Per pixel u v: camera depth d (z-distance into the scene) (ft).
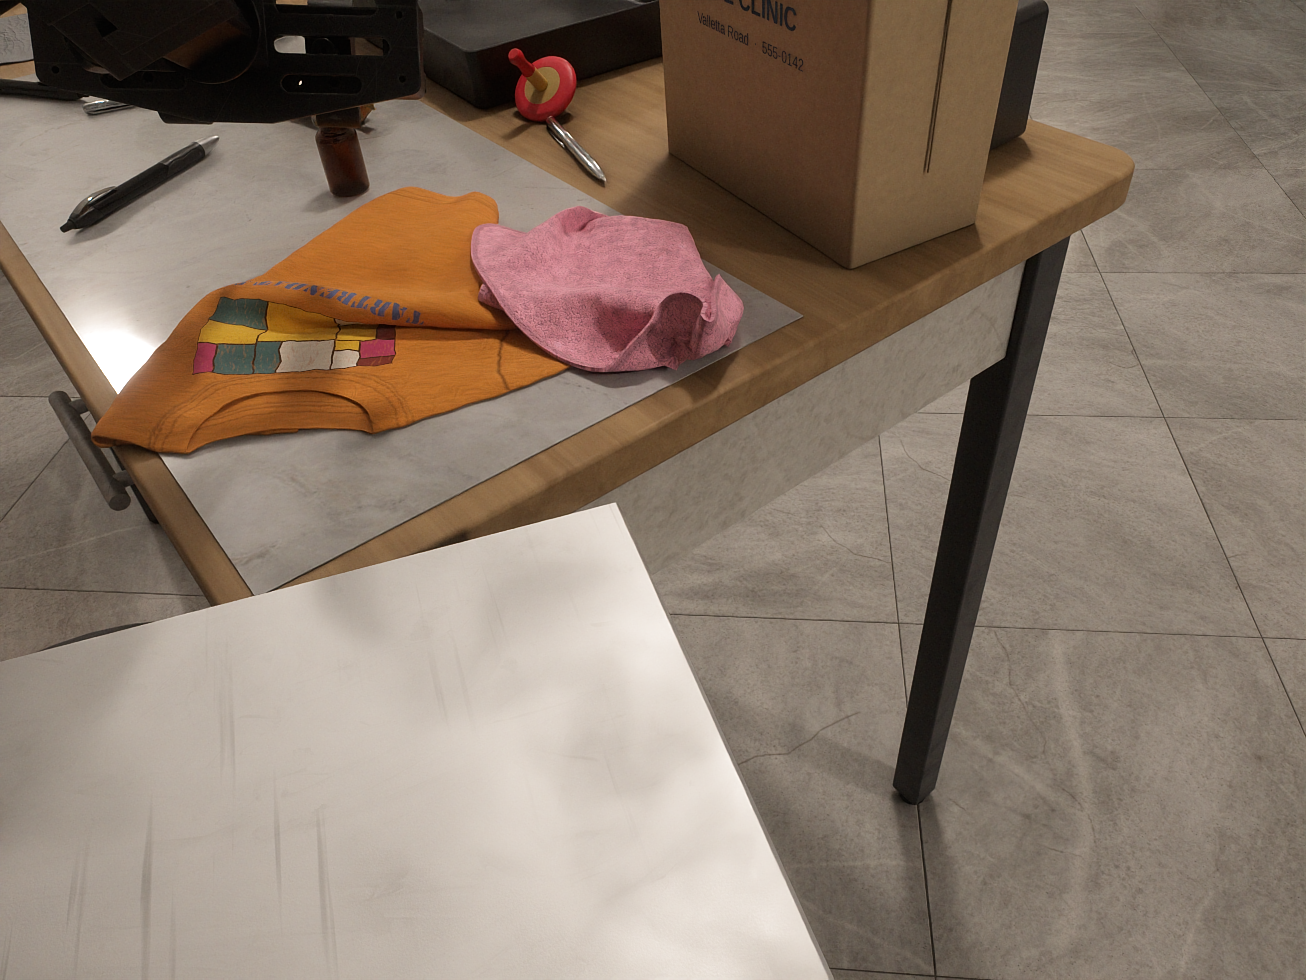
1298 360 5.618
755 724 4.019
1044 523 4.772
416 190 2.076
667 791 0.912
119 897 0.863
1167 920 3.364
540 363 1.625
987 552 2.852
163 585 4.759
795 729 3.992
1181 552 4.591
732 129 1.963
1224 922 3.350
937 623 3.059
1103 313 6.060
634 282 1.734
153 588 4.747
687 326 1.569
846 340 1.710
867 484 5.036
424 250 1.834
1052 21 9.893
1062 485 4.961
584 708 0.984
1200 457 5.061
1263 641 4.201
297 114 1.366
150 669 1.047
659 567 1.912
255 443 1.522
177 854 0.890
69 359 1.725
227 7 1.028
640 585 1.101
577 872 0.859
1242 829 3.588
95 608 4.669
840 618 4.402
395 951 0.816
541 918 0.831
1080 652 4.201
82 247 2.025
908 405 2.199
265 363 1.647
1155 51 9.168
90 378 1.679
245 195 2.166
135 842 0.901
